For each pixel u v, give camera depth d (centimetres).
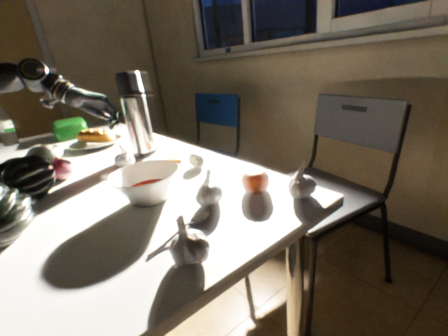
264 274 134.2
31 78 71.7
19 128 237.9
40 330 31.9
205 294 34.9
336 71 144.0
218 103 166.3
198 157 73.4
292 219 47.6
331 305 114.3
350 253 141.6
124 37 273.3
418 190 131.0
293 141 181.6
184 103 276.5
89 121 271.4
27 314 34.2
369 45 127.8
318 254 143.3
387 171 139.6
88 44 255.3
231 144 236.3
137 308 33.4
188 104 271.1
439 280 120.3
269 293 123.3
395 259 134.5
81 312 33.7
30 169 61.4
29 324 32.8
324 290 121.7
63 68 247.5
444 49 107.5
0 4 212.2
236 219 49.4
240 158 232.6
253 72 190.0
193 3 220.6
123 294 35.7
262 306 117.3
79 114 264.4
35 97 239.8
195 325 112.2
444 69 109.4
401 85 122.8
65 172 74.4
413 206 135.1
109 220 53.7
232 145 235.7
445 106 112.8
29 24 225.7
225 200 56.4
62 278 39.7
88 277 39.3
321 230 88.8
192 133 283.0
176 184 66.4
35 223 55.7
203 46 231.2
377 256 137.6
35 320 33.3
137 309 33.2
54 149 95.7
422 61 114.1
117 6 262.9
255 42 183.6
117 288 36.8
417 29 108.2
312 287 94.3
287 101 175.1
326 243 150.7
